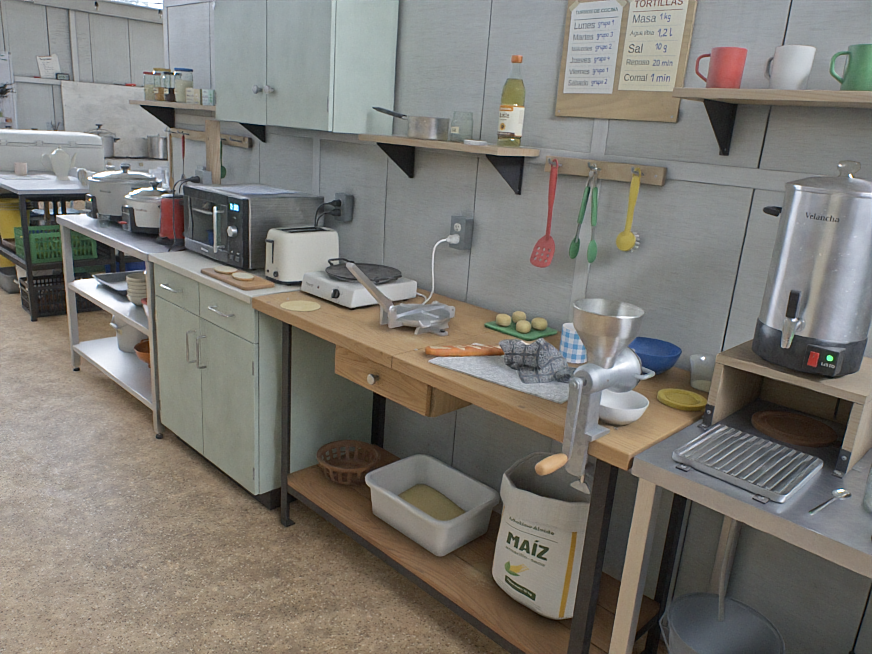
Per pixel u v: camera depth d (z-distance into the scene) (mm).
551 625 1891
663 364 1837
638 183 1910
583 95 2048
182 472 2926
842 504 1265
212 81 3557
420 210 2624
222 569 2331
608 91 1989
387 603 2227
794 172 1683
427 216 2602
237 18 2742
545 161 2187
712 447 1412
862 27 1542
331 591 2263
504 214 2340
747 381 1671
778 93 1497
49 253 4790
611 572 2255
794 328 1358
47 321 4741
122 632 2022
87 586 2202
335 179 2962
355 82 2471
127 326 3757
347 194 2883
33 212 6249
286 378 2432
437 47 2438
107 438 3171
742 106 1747
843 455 1378
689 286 1918
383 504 2288
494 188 2354
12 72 7446
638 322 1379
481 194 2399
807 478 1327
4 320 4695
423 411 1936
